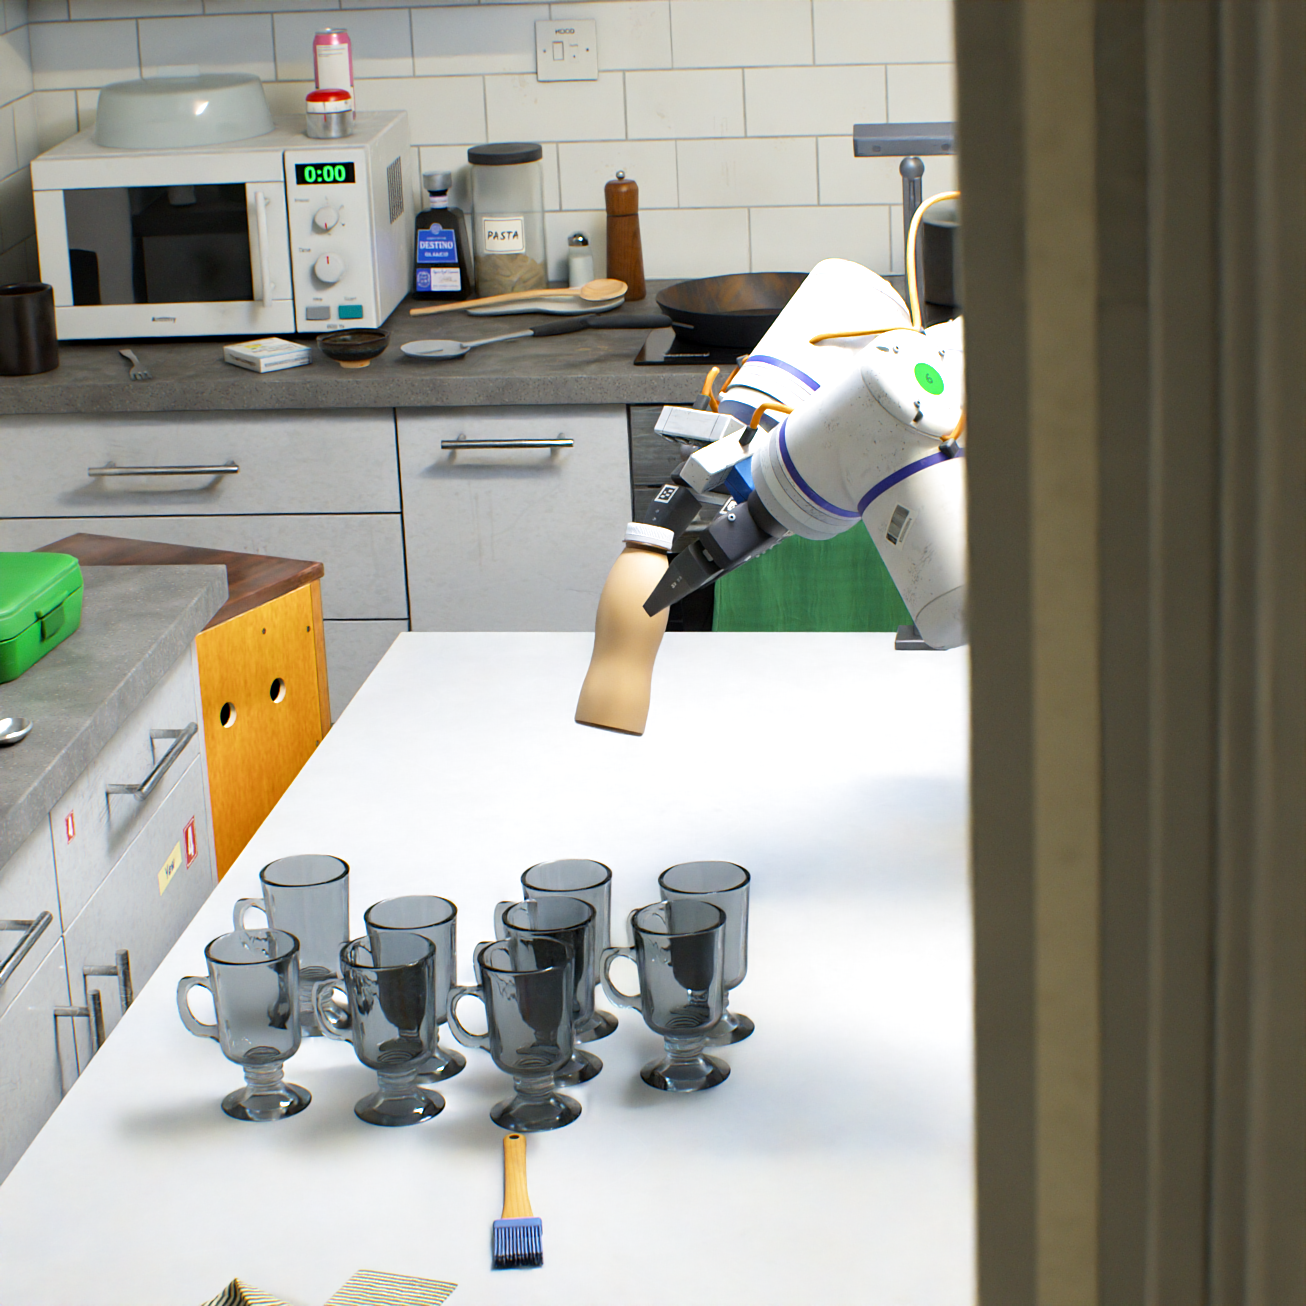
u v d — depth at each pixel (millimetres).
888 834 3199
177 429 4319
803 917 3009
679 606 4311
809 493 2607
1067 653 726
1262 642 596
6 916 2863
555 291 4575
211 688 3699
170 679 3382
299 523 4339
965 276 704
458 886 3119
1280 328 577
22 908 2907
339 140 4450
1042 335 706
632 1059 2732
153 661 3178
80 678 3095
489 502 4298
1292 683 596
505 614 4343
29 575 3165
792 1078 2683
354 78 4748
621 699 2809
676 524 2894
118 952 3070
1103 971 749
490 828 3262
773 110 4690
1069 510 717
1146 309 702
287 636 3812
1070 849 740
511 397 4229
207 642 3683
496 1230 2431
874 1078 2676
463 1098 2674
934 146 3585
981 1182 769
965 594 727
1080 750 733
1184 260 612
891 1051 2724
